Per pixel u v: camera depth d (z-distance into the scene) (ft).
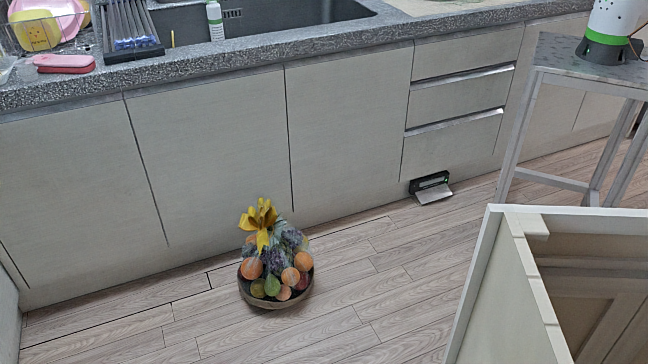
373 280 5.542
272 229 4.849
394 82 5.228
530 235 2.122
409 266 5.715
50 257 4.693
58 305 5.263
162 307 5.242
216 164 4.883
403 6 5.201
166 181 4.750
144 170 4.574
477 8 5.150
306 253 5.063
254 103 4.651
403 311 5.174
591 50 4.675
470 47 5.389
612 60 4.610
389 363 4.661
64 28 4.203
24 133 3.892
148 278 5.591
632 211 2.222
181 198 4.947
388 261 5.786
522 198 6.753
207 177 4.930
